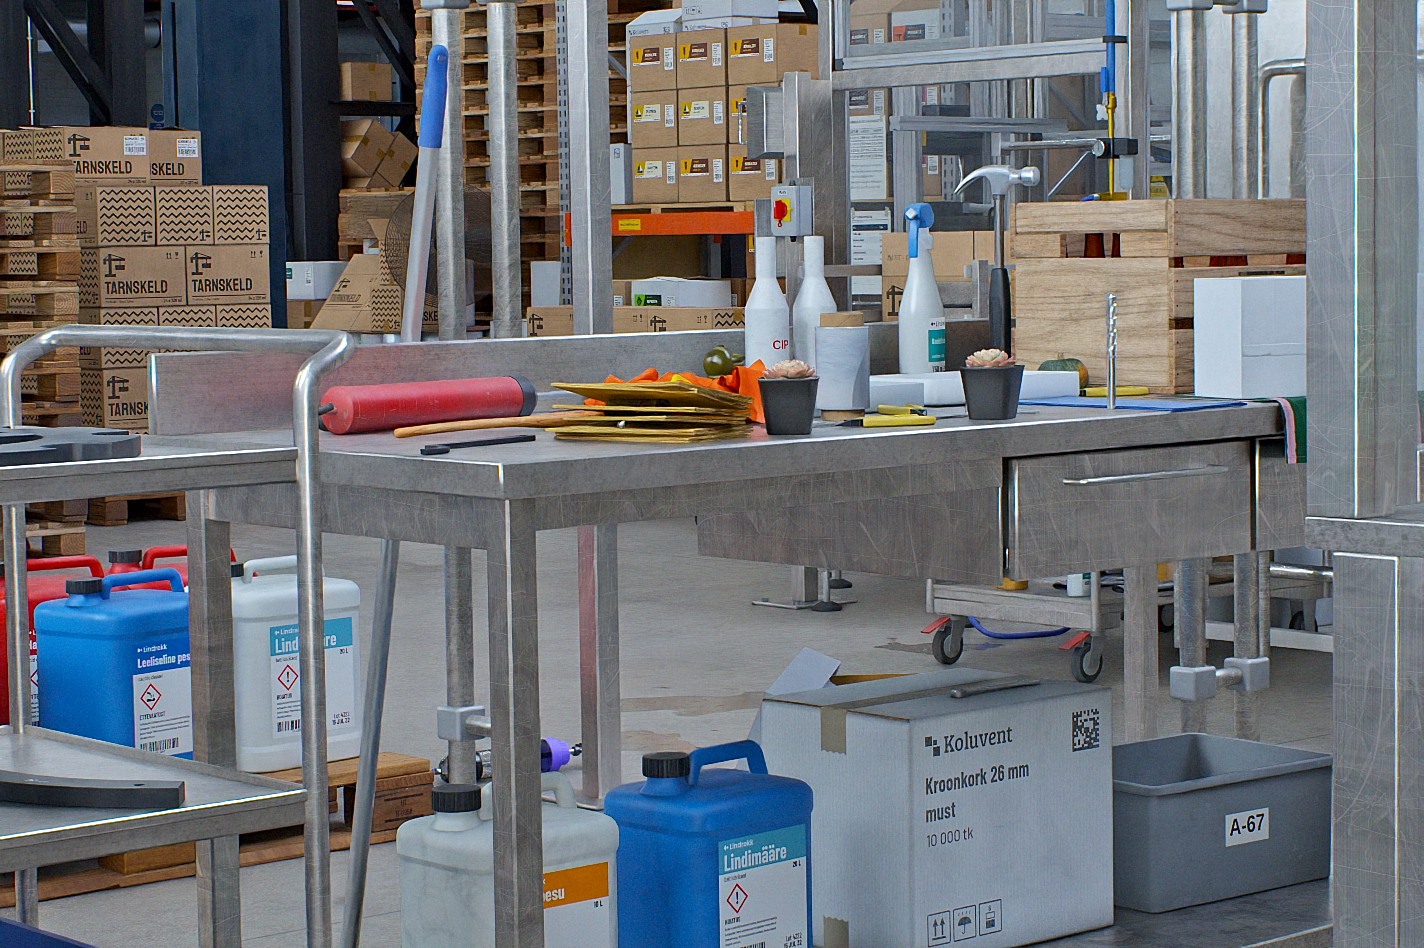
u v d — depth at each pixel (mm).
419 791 5884
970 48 9329
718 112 14064
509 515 3259
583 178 6122
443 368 3999
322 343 3107
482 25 17491
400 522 3420
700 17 14657
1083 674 7728
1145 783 4675
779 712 4146
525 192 17194
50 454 2924
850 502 3972
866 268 9451
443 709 5336
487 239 15642
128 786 3046
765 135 9365
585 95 6102
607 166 6142
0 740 3469
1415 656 1877
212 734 3733
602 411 3619
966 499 3816
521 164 17158
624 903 3876
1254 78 5680
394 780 5843
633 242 15275
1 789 3087
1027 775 4110
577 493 3283
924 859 3987
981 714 4045
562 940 3651
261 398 3819
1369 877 1910
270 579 5922
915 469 3668
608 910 3695
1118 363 4366
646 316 12391
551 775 3738
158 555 6159
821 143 9512
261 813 3039
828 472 3575
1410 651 1879
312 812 3069
